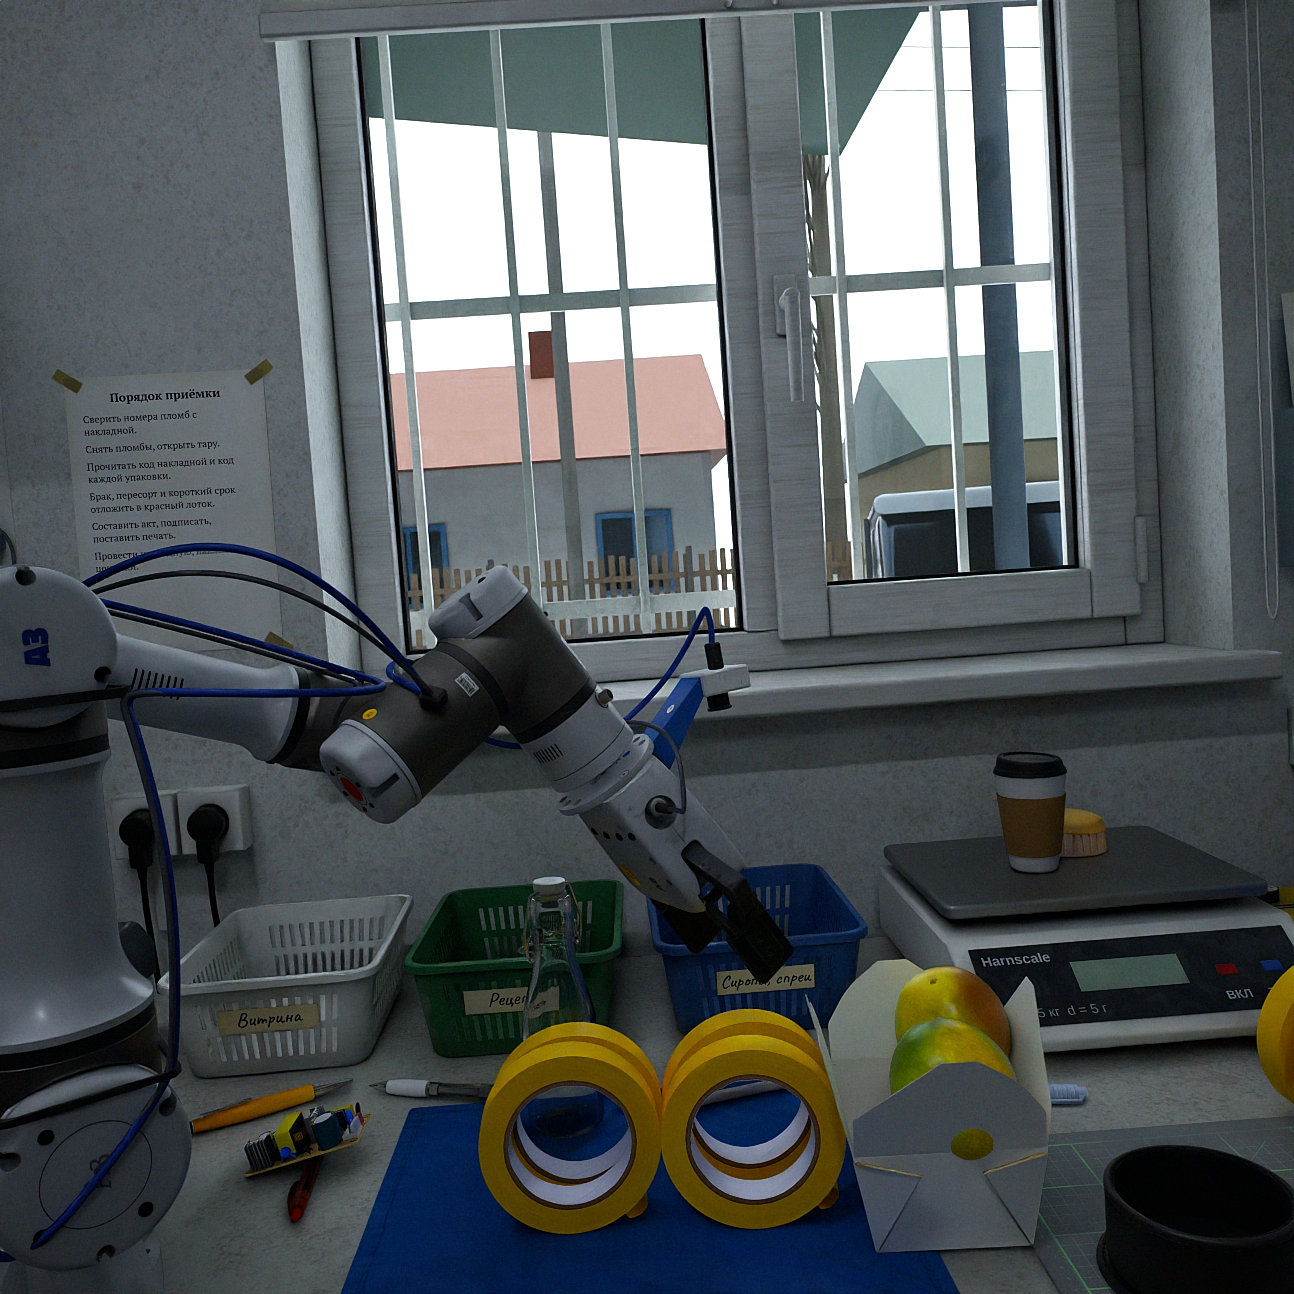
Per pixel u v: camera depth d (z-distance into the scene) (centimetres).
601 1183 71.6
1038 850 104.3
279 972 123.8
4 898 51.7
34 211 118.2
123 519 120.3
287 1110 90.3
